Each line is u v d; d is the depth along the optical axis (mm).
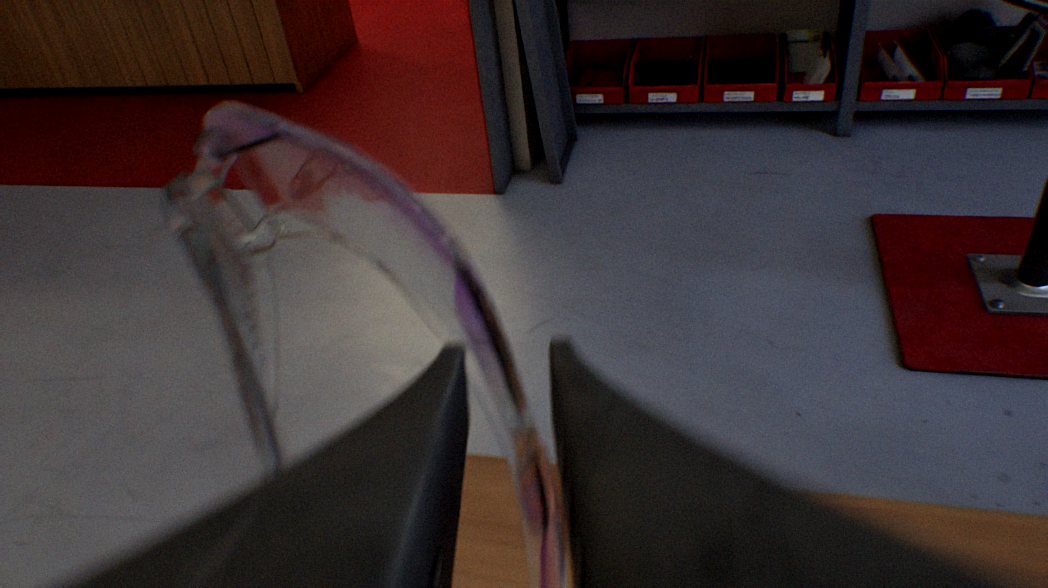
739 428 1514
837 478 1396
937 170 2169
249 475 1564
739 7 2570
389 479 76
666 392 1613
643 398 1607
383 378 1749
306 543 63
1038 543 310
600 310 1851
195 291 2117
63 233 2468
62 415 1775
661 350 1716
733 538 61
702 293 1858
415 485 75
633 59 2539
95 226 2480
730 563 57
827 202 2106
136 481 1587
